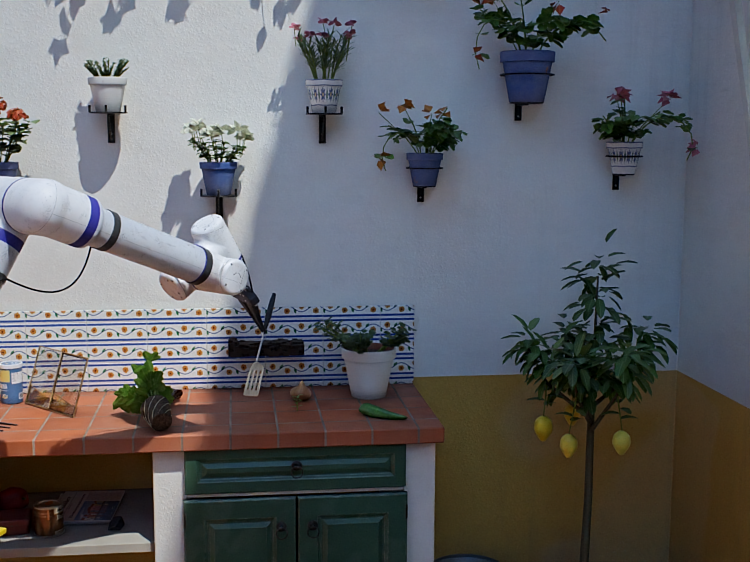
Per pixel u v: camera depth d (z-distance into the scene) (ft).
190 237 11.737
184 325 11.816
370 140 11.843
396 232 12.022
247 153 11.691
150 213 11.646
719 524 11.613
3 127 11.327
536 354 11.005
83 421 10.573
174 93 11.504
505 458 12.559
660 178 12.330
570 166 12.174
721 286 11.490
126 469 12.001
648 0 12.025
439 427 10.419
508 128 12.022
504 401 12.460
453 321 12.249
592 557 12.875
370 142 11.846
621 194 12.297
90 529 10.779
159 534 10.336
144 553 12.161
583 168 12.197
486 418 12.461
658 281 12.499
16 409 11.022
